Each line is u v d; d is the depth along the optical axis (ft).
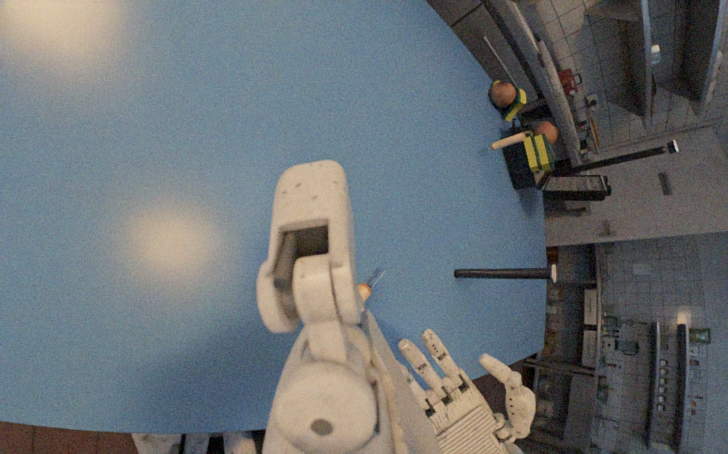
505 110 2.017
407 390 0.245
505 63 2.364
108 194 0.407
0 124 0.255
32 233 0.300
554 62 3.766
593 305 7.005
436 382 0.630
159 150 0.483
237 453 0.569
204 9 0.553
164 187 0.487
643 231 4.426
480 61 2.439
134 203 0.442
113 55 0.406
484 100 1.843
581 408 6.089
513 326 1.669
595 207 5.596
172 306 0.472
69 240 0.349
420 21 1.373
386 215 0.927
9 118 0.267
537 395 7.889
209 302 0.526
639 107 3.469
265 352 0.592
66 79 0.340
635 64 2.896
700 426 3.851
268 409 0.568
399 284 0.929
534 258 2.189
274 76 0.693
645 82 2.738
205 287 0.525
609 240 5.107
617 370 6.739
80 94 0.364
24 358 0.259
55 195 0.334
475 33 2.118
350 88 0.891
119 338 0.389
